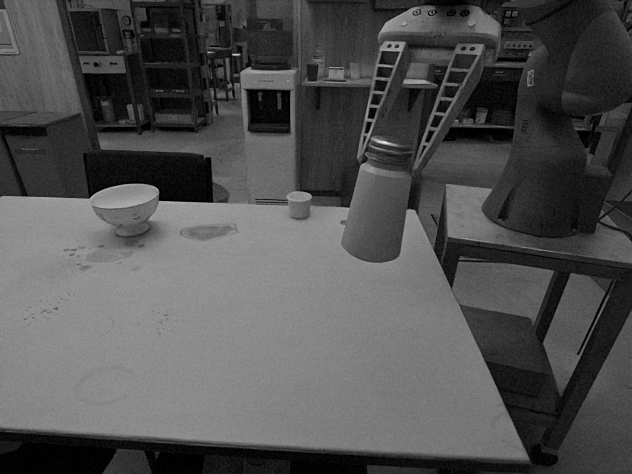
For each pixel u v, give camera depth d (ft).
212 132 16.050
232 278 2.459
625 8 13.532
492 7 1.243
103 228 3.048
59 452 2.290
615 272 2.749
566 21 2.369
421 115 8.159
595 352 3.066
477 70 1.086
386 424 1.555
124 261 2.619
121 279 2.430
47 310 2.151
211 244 2.844
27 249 2.742
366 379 1.757
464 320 2.127
